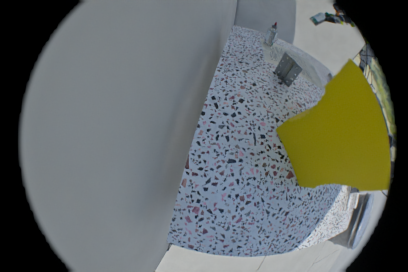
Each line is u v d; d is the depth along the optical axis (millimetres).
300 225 238
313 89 384
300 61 445
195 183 289
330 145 141
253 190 282
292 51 473
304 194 268
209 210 270
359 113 60
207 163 302
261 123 331
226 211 268
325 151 158
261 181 287
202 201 277
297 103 355
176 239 244
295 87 378
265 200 272
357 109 63
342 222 196
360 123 62
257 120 334
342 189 251
